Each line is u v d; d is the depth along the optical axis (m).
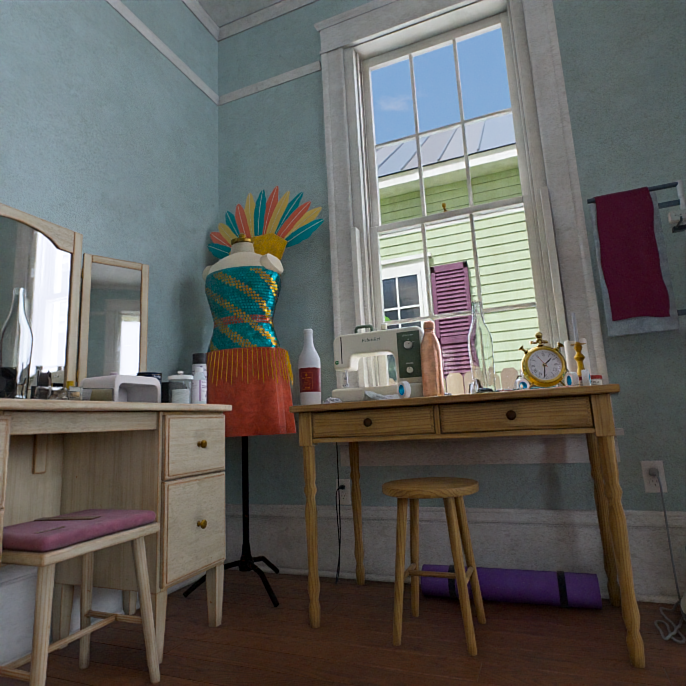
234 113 2.804
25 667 1.437
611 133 1.997
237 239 2.220
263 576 1.892
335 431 1.675
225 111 2.833
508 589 1.710
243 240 2.222
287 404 2.050
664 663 1.278
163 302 2.250
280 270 2.173
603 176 1.984
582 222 1.969
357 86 2.556
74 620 1.645
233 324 2.100
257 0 2.726
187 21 2.676
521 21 2.219
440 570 1.826
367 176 2.518
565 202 2.012
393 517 2.087
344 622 1.646
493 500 1.964
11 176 1.642
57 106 1.841
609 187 1.969
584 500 1.841
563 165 2.037
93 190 1.952
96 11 2.075
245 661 1.405
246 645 1.508
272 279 2.131
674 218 1.663
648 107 1.957
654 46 1.983
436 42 2.493
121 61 2.177
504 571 1.757
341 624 1.631
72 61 1.929
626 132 1.975
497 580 1.734
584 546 1.800
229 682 1.293
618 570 1.313
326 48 2.592
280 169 2.618
